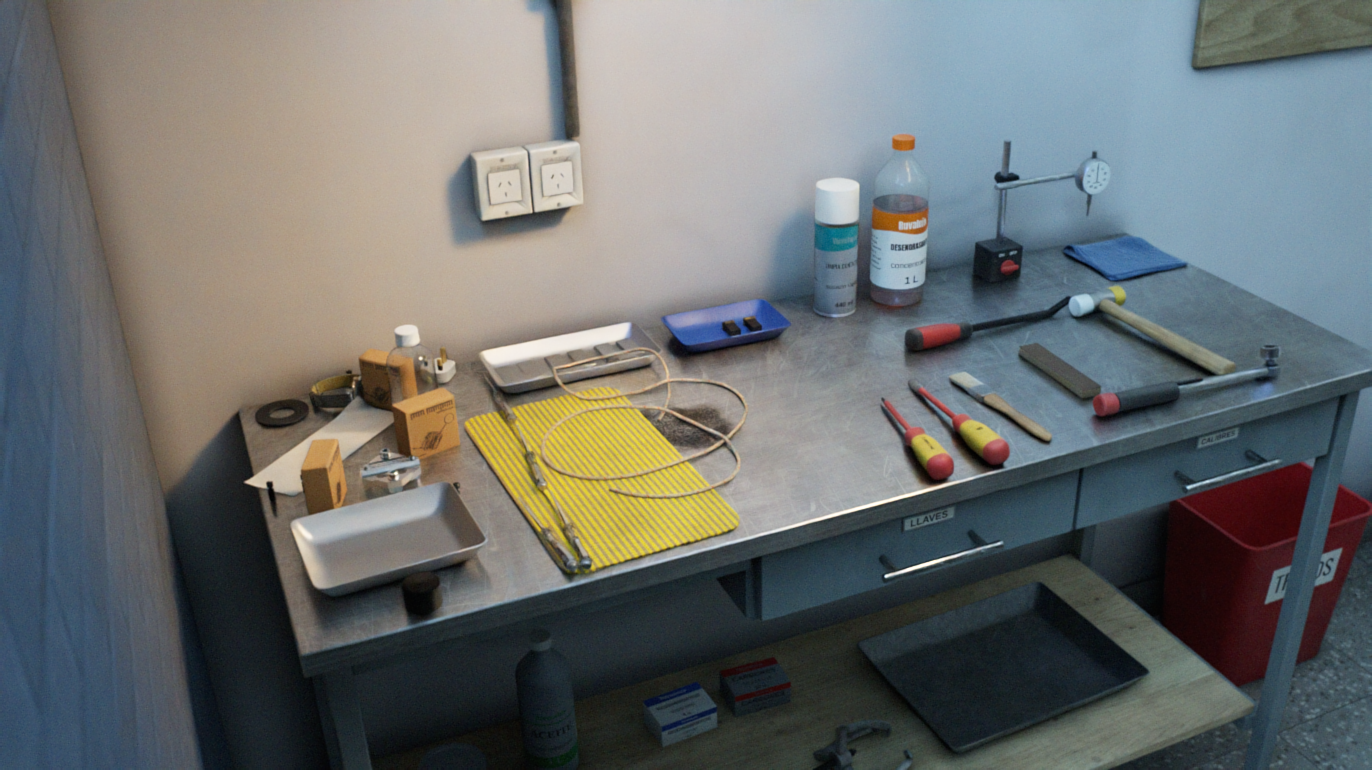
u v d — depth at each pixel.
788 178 1.958
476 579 1.393
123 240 1.612
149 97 1.555
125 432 1.332
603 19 1.741
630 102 1.806
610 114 1.802
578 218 1.849
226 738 1.974
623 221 1.879
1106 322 1.933
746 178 1.929
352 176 1.695
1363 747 2.373
